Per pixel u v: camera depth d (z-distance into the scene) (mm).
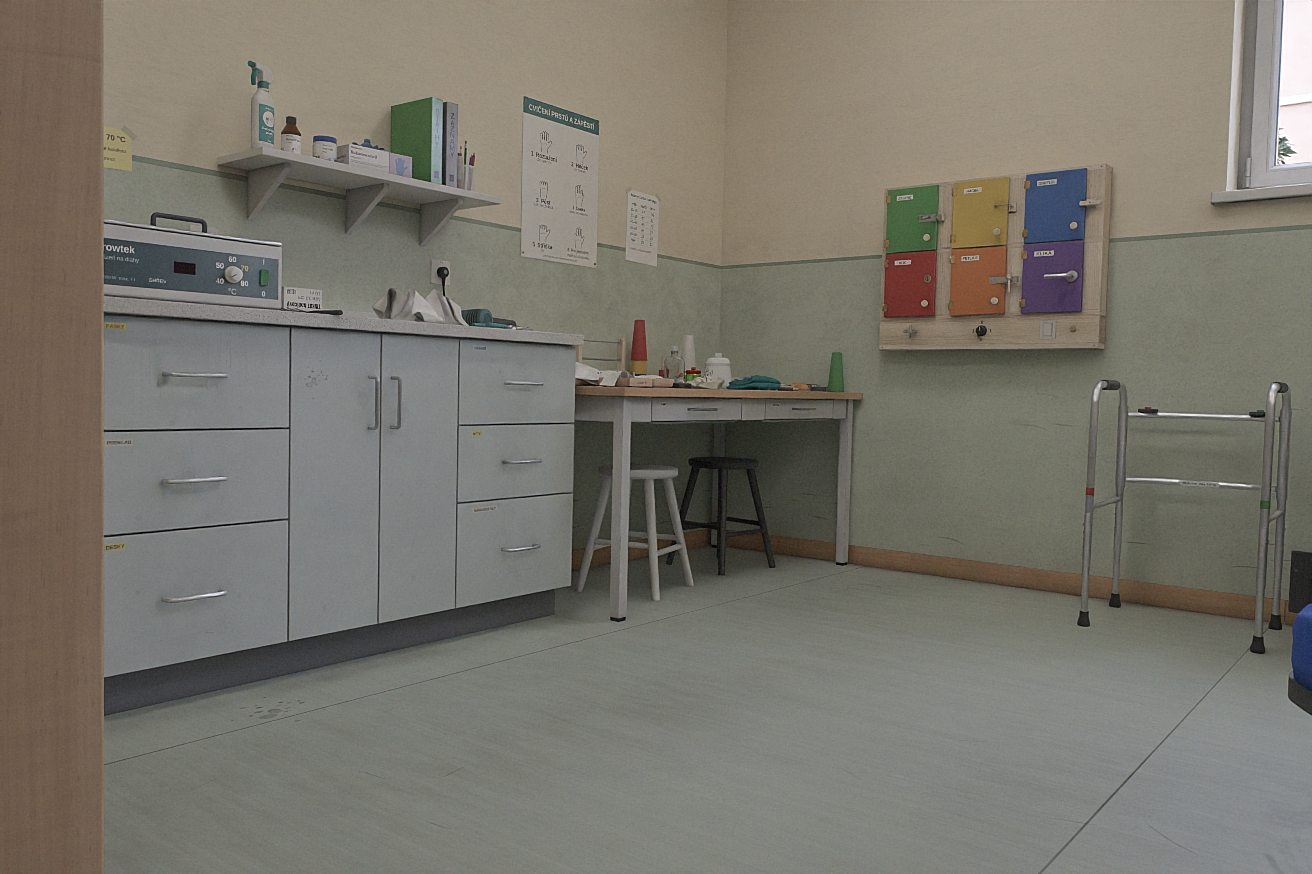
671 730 2200
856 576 4104
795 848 1645
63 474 346
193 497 2270
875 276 4307
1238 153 3620
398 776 1908
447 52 3490
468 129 3577
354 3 3197
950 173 4092
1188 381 3565
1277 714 2411
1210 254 3515
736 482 4773
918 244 4071
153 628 2214
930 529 4174
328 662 2641
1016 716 2351
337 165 2903
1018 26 3911
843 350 4408
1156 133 3614
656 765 1993
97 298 352
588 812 1766
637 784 1896
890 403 4275
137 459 2171
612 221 4190
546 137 3871
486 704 2350
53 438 343
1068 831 1733
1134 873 1585
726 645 2945
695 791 1869
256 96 2812
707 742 2130
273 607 2435
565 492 3207
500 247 3719
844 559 4349
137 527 2178
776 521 4639
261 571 2407
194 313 2222
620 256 4239
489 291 3687
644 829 1703
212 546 2310
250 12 2932
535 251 3853
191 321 2249
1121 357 3702
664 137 4430
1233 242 3470
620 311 4254
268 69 2845
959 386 4086
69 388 347
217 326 2296
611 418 3217
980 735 2214
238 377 2340
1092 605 3635
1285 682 2690
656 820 1739
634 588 3753
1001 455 3984
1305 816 1819
